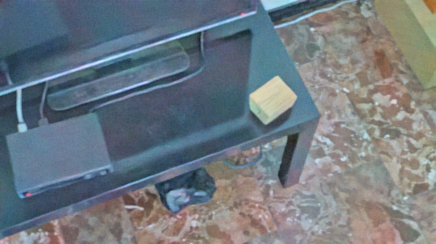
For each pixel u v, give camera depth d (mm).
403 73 2253
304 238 1986
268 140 1666
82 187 1561
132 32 1601
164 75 1687
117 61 1701
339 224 2008
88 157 1552
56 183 1531
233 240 1978
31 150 1556
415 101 2206
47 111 1648
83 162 1546
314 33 2317
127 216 2002
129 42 1631
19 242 1958
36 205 1538
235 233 1987
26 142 1565
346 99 2202
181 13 1612
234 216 2011
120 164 1589
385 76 2246
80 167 1540
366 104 2196
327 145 2125
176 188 1927
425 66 2173
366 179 2076
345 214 2023
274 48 1748
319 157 2106
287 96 1622
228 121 1648
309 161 2099
